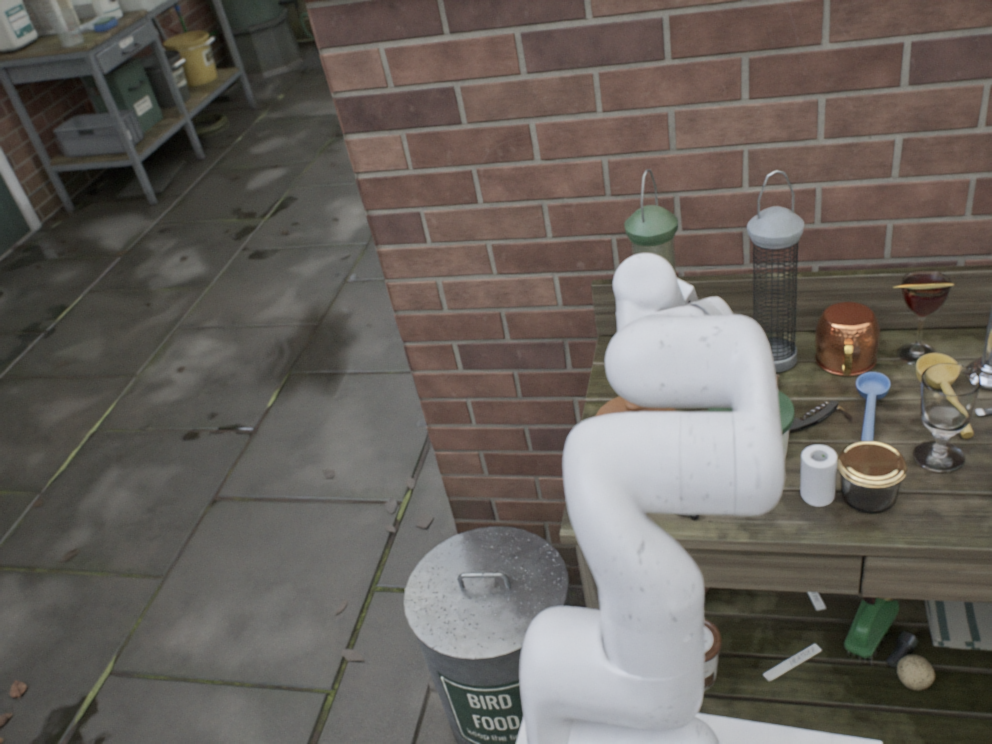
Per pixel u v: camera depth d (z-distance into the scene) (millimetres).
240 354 3343
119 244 4313
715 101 1417
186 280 3897
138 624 2373
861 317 1407
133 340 3559
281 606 2334
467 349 1823
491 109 1497
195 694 2158
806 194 1481
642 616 715
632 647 733
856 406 1380
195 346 3443
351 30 1461
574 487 723
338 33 1468
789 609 1754
